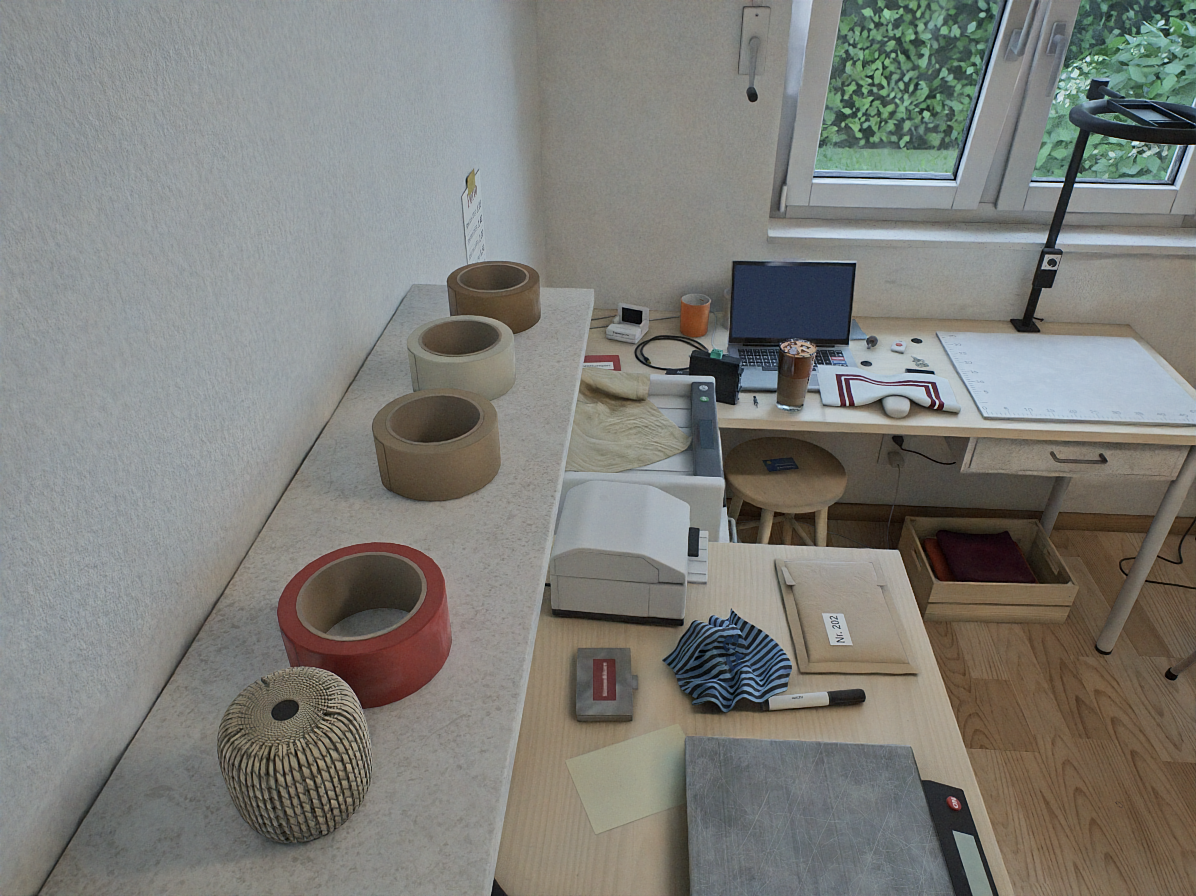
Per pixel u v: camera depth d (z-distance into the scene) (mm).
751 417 2003
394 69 991
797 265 2212
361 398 857
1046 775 2064
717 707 1113
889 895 876
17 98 412
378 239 958
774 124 2195
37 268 430
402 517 700
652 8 2066
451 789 494
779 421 1996
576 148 2261
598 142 2249
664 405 1766
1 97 402
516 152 1866
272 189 689
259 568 649
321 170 788
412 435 773
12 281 413
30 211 423
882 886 883
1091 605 2540
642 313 2337
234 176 626
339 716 450
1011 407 2023
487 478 733
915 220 2418
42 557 441
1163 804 2001
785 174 2371
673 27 2086
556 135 2246
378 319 968
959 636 2437
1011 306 2425
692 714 1104
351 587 597
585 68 2151
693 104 2181
